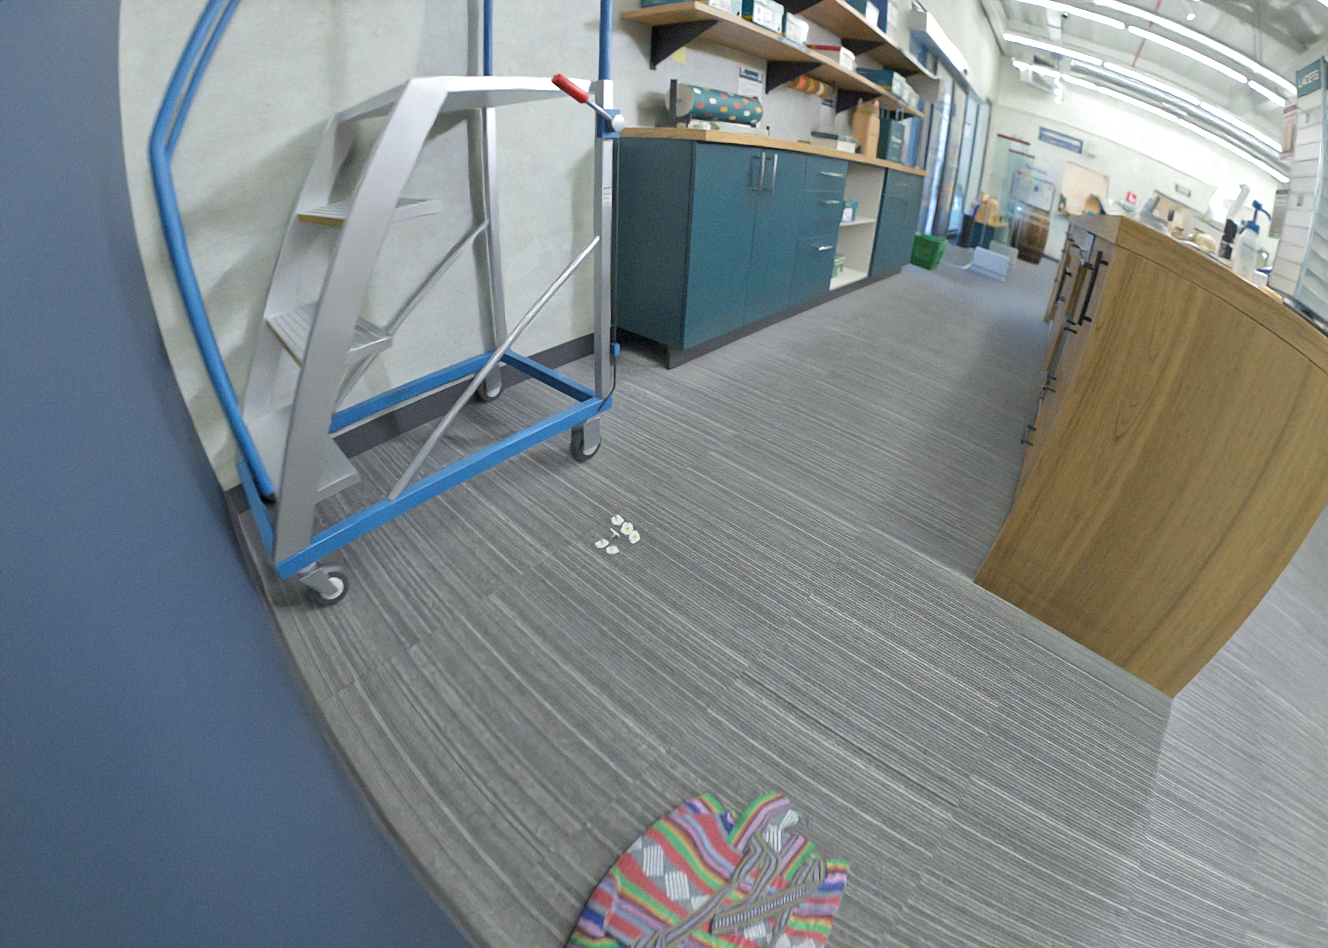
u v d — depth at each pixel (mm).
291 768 384
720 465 1482
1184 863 397
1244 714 601
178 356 928
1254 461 493
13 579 95
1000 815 637
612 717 857
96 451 252
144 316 655
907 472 1482
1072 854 529
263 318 1040
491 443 1540
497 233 1453
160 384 667
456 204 1356
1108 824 549
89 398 263
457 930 459
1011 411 1875
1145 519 727
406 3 896
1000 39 4996
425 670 906
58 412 190
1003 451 1609
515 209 1513
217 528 763
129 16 400
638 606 1068
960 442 1642
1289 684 589
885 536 1250
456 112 1195
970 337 2608
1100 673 842
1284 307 357
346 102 958
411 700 849
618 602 1075
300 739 507
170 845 114
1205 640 642
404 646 946
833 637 1001
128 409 392
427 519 1256
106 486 254
